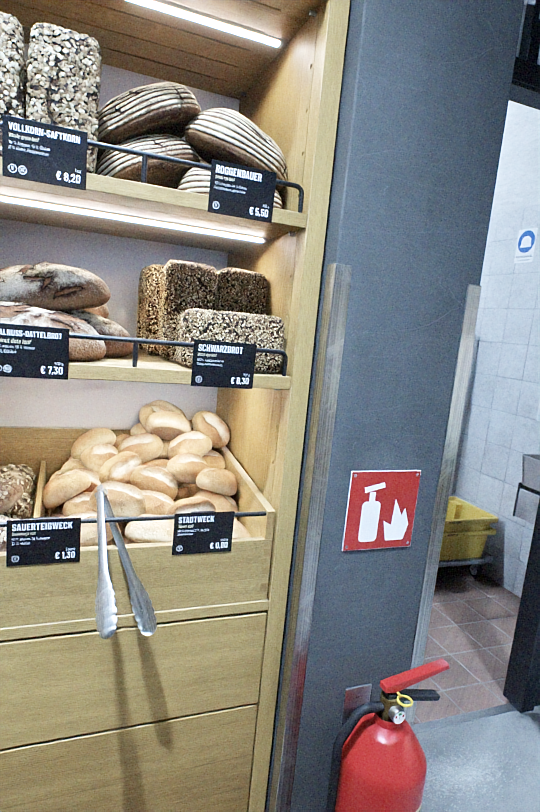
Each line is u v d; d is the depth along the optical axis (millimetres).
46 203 877
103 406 1266
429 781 1755
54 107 740
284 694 1020
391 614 1060
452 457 1036
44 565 835
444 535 3088
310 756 1056
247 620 985
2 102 719
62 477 996
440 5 849
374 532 1001
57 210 950
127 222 1002
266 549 974
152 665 933
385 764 914
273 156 884
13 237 1131
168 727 968
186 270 958
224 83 1161
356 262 884
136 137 873
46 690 872
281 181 853
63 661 873
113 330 933
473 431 3496
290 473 957
